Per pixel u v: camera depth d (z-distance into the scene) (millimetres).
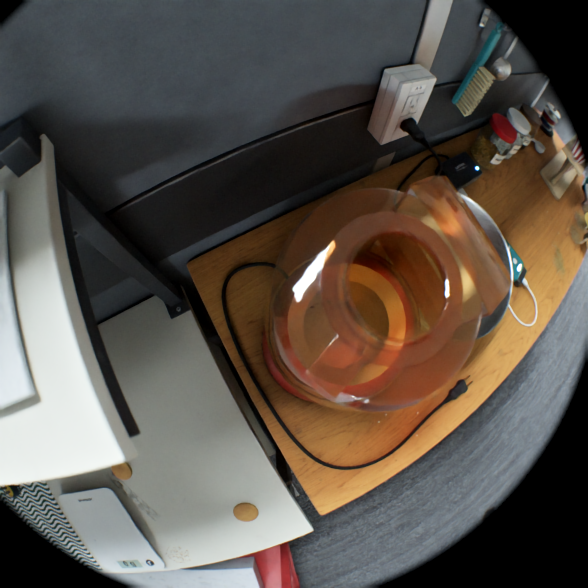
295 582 738
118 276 453
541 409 983
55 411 120
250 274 508
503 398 1061
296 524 403
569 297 1177
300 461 401
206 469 453
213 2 171
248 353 465
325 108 346
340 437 410
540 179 550
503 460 930
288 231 530
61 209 189
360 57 284
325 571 839
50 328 135
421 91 317
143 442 472
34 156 169
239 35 210
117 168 280
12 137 150
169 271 532
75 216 245
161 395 503
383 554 842
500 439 982
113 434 118
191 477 447
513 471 883
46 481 429
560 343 1093
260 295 495
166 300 517
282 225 534
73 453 112
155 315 554
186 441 473
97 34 152
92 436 116
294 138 371
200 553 382
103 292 476
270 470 448
